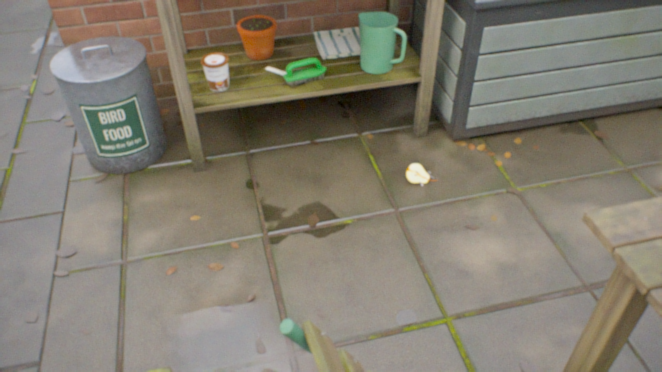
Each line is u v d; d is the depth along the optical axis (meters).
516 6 1.881
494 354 1.526
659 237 0.848
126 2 2.174
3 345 1.560
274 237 1.856
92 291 1.697
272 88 2.039
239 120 2.364
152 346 1.554
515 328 1.587
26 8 3.199
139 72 1.931
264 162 2.149
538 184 2.048
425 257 1.787
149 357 1.529
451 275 1.731
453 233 1.864
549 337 1.564
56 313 1.638
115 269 1.760
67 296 1.684
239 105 1.980
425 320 1.610
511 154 2.175
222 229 1.886
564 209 1.944
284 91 2.023
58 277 1.739
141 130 2.032
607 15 1.989
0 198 2.016
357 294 1.680
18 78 2.627
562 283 1.705
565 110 2.244
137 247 1.829
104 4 2.159
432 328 1.589
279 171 2.108
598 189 2.020
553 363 1.504
